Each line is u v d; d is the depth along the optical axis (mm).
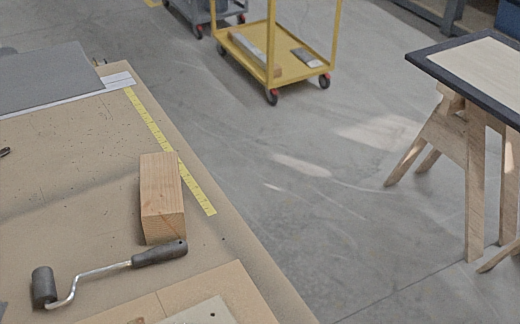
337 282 2183
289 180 2658
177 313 996
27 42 3773
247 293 1052
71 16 4092
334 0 4305
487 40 2158
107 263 1115
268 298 1047
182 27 3945
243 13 3821
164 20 4035
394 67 3495
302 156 2800
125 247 1148
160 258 1100
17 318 1014
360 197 2564
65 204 1248
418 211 2491
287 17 4069
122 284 1074
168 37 3825
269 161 2770
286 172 2704
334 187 2618
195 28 3738
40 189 1288
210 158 2790
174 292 1054
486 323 2035
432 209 2501
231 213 1225
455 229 2404
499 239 2327
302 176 2680
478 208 2178
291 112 3107
